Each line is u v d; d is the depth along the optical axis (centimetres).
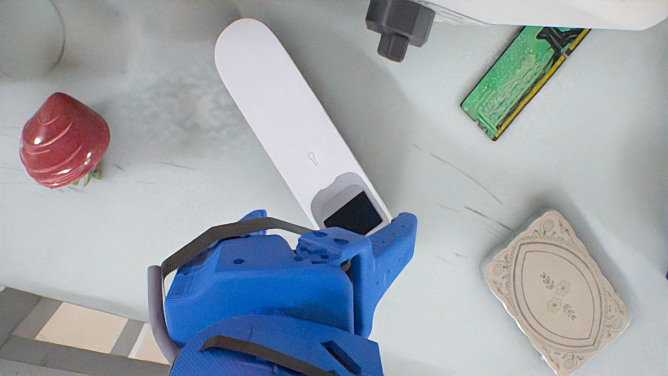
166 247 34.7
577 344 37.6
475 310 37.3
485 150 34.6
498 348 38.2
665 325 38.7
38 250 34.1
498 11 16.9
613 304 37.1
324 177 30.3
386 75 33.0
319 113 30.0
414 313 37.1
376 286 22.7
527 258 35.8
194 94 32.4
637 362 39.3
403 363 38.0
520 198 35.6
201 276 19.9
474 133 34.3
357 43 32.4
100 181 33.3
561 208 35.9
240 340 16.3
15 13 30.6
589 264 36.2
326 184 30.4
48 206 33.5
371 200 30.4
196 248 21.0
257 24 29.7
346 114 33.4
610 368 39.3
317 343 17.9
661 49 33.8
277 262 19.3
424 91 33.4
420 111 33.7
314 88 32.9
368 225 30.6
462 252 36.2
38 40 31.1
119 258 34.6
